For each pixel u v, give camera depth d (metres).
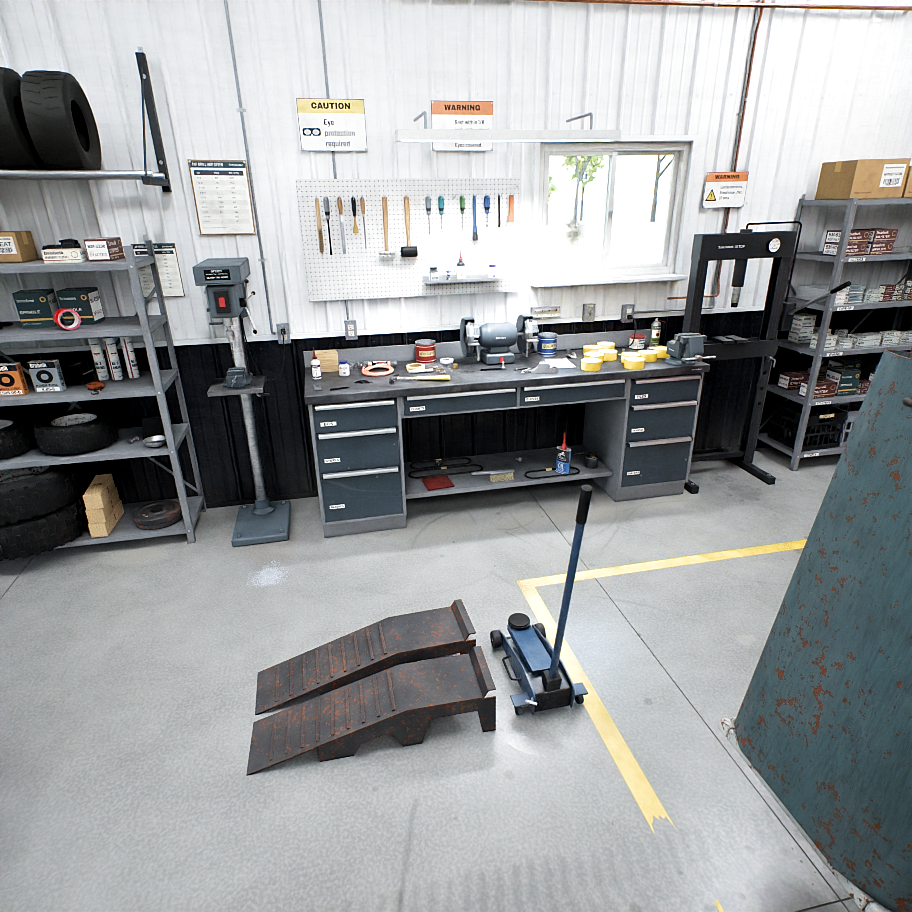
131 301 3.503
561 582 3.197
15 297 3.132
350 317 3.799
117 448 3.421
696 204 4.011
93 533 3.504
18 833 1.987
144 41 3.083
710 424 4.686
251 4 3.106
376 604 3.050
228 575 3.312
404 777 2.138
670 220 4.069
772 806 2.022
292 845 1.924
